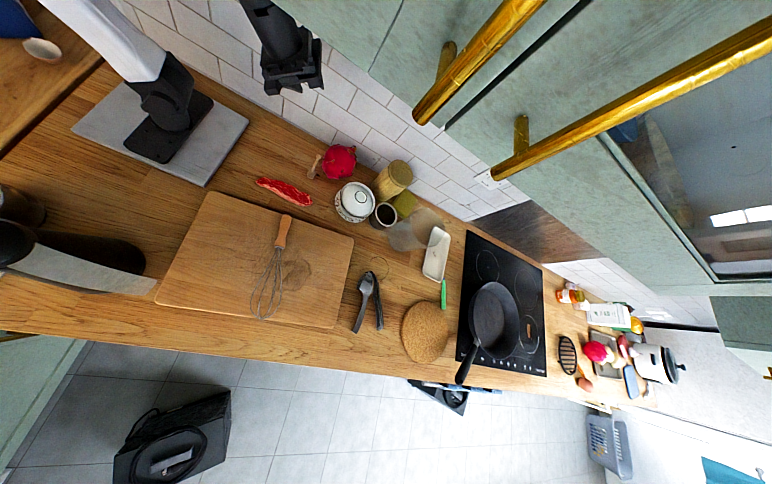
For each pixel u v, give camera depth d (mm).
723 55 81
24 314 347
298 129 646
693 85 89
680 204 381
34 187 379
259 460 1129
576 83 133
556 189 217
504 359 875
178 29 466
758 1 93
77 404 889
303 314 529
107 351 956
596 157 176
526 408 2224
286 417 1223
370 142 643
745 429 1317
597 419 2643
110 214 418
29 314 350
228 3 404
